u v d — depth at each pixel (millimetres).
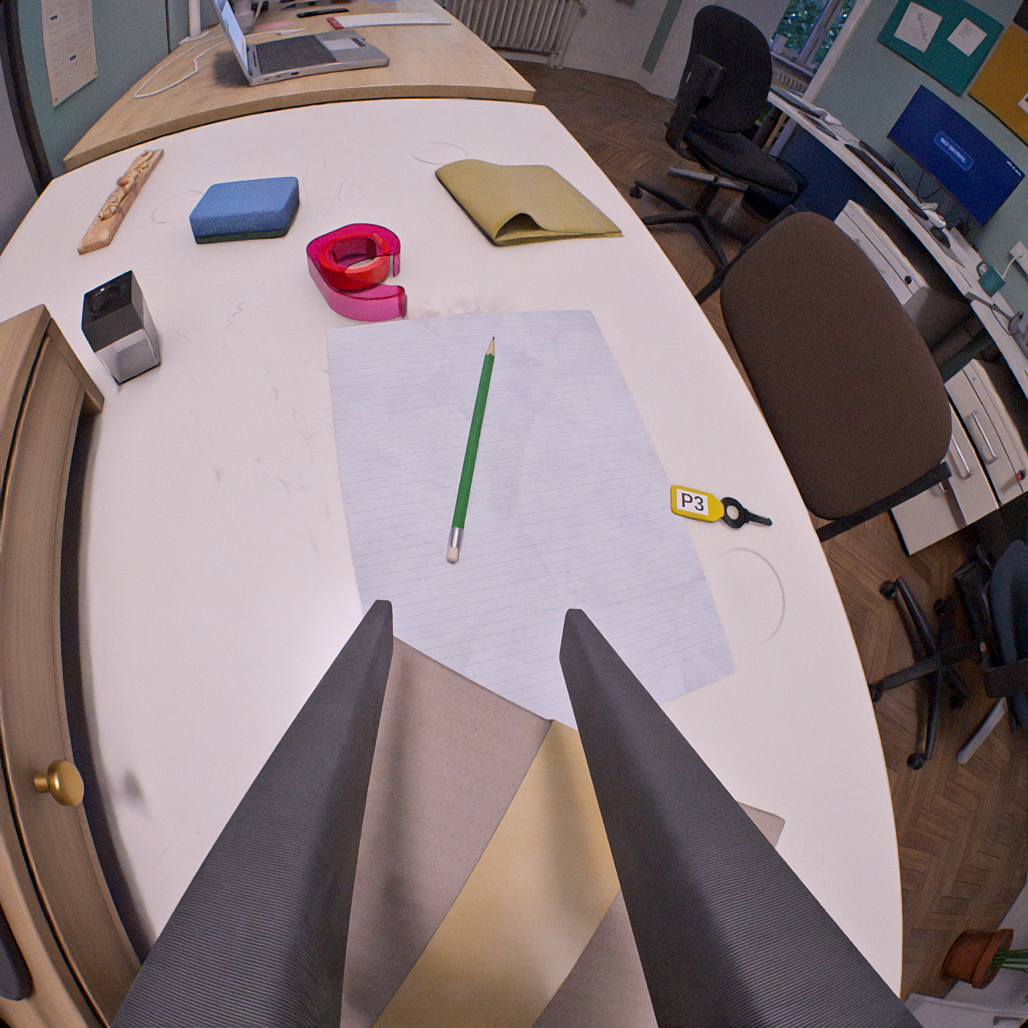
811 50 2648
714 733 265
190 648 224
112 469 250
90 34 280
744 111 1072
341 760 55
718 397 377
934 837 936
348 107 498
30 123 261
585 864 128
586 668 87
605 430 336
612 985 109
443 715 141
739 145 1373
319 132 455
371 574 264
